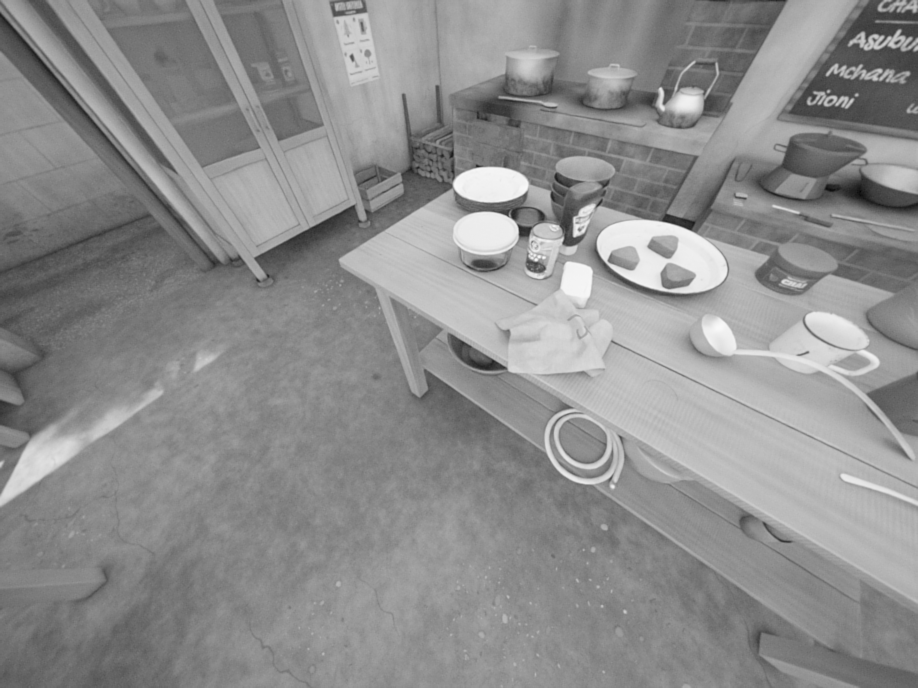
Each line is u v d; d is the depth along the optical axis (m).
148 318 1.768
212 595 0.968
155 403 1.412
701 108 1.458
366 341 1.611
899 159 1.526
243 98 1.407
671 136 1.456
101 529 1.094
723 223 1.603
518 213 0.842
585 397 0.513
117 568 1.020
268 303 1.819
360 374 1.480
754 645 0.863
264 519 1.099
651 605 0.923
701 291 0.623
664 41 1.762
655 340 0.584
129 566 1.022
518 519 1.075
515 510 1.093
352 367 1.508
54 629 0.928
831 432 0.463
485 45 2.353
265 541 1.056
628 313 0.630
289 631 0.910
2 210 1.987
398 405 1.370
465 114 2.064
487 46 2.349
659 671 0.837
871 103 1.469
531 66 1.827
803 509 0.401
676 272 0.663
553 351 0.559
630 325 0.610
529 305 0.655
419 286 0.703
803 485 0.419
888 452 0.442
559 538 1.037
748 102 1.713
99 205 2.308
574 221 0.675
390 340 1.610
